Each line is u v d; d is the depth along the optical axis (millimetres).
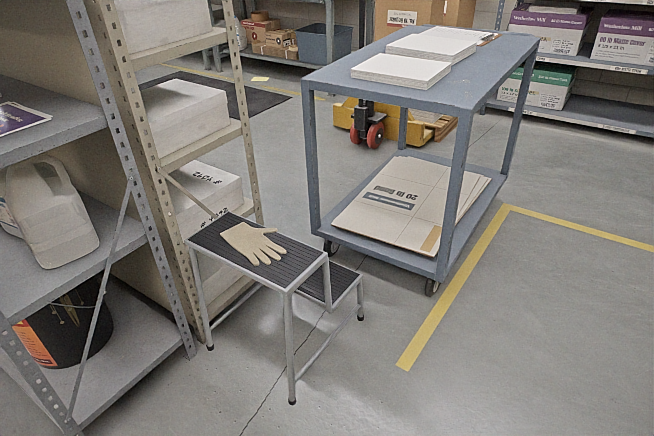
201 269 1686
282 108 3576
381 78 1469
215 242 1356
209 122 1412
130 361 1468
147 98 1393
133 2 1091
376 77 1477
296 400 1455
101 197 1536
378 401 1446
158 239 1310
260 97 3787
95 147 1363
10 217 1218
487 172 2261
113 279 1979
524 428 1355
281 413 1425
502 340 1626
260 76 4275
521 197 2390
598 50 2758
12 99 1180
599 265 1932
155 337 1547
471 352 1588
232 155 2929
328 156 2865
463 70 1548
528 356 1565
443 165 2338
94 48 987
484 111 3288
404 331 1677
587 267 1925
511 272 1918
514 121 2074
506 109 3188
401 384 1494
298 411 1429
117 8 1065
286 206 2407
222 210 1593
